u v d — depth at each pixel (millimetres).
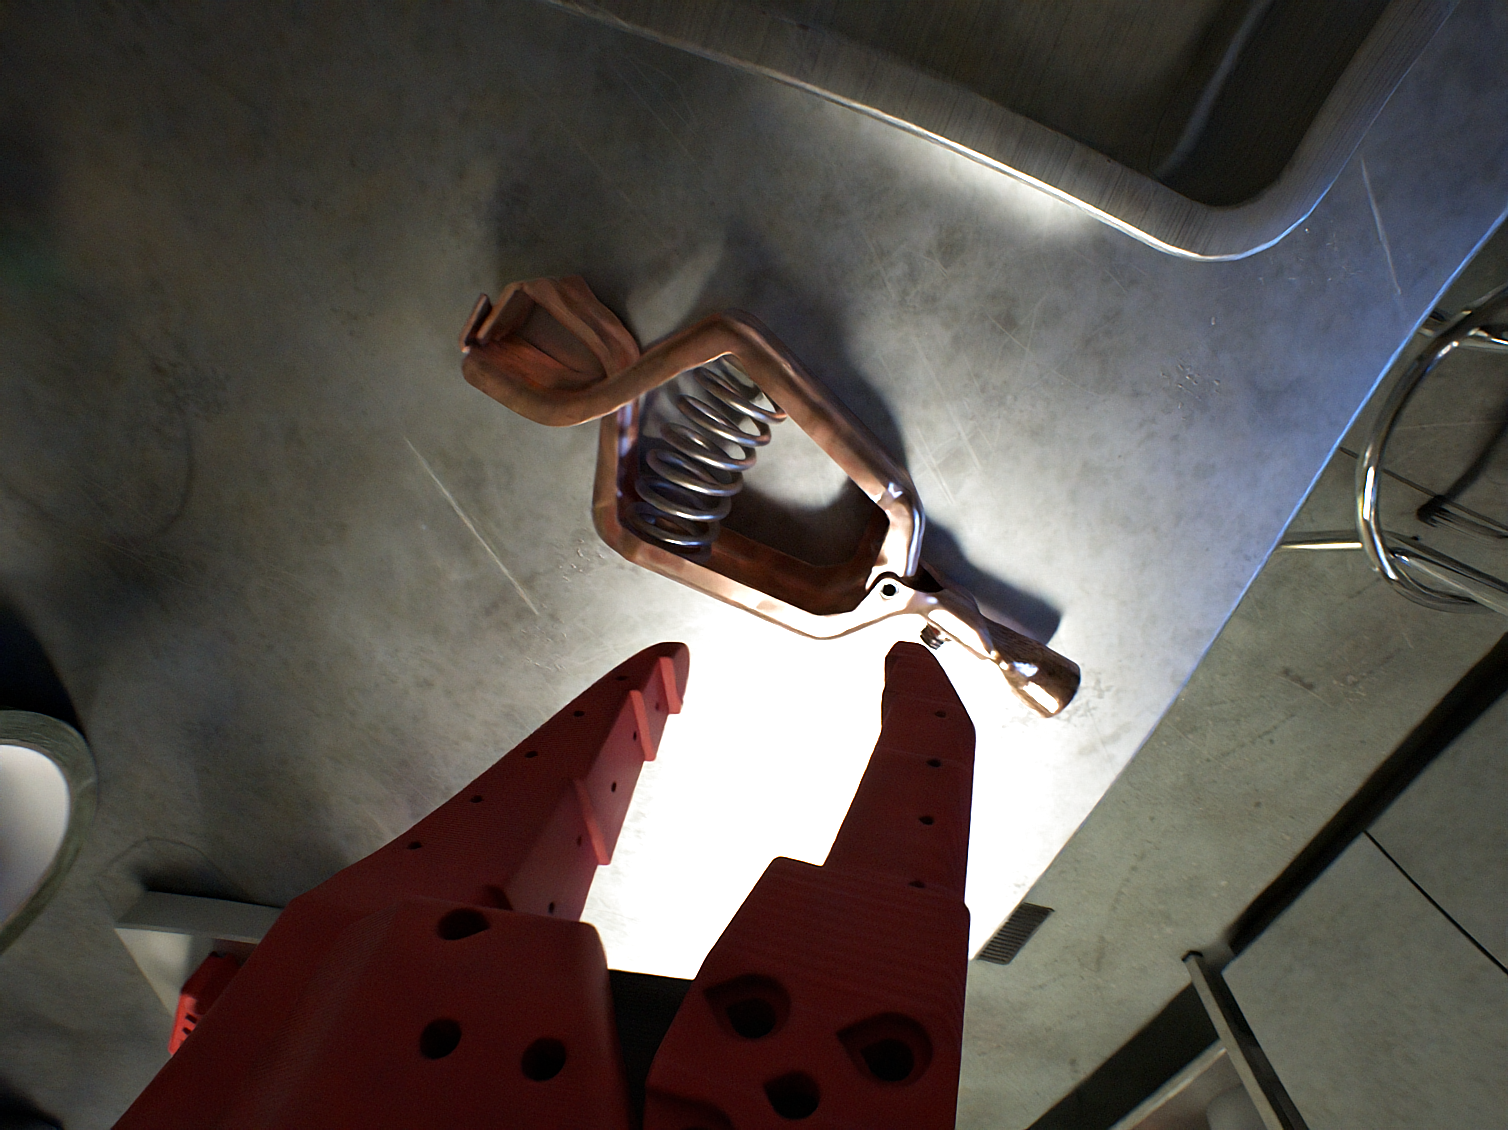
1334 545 841
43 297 161
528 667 201
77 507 187
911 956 52
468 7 131
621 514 172
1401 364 944
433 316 160
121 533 190
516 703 206
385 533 185
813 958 51
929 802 82
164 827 245
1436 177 134
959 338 157
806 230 149
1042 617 185
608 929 248
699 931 245
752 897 58
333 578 192
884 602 157
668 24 100
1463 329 649
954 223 146
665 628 193
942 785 85
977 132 105
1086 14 123
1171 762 1276
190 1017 242
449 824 83
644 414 168
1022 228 146
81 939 282
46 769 219
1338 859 1242
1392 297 145
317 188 148
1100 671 191
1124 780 1298
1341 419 157
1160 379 157
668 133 141
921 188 144
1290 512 168
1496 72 127
